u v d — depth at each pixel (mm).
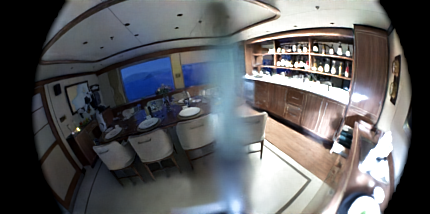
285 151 1590
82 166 887
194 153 1792
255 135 1296
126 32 969
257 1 769
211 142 129
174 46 2893
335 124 1241
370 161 204
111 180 1028
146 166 1130
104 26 537
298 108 1939
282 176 1186
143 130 1159
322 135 1506
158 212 803
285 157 1475
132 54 2255
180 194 1081
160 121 1359
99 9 245
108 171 1173
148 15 812
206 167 1504
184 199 1020
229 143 104
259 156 1599
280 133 2050
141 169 1393
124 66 2568
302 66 1986
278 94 2348
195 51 3533
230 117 92
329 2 412
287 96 2131
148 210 793
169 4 743
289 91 2050
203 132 1301
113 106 2689
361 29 393
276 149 1673
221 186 132
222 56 73
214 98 89
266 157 1556
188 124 1168
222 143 106
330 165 1053
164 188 1138
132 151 1144
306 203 736
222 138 103
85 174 861
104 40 809
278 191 1003
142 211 756
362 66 618
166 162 1590
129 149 1081
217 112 93
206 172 1418
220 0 57
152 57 2834
